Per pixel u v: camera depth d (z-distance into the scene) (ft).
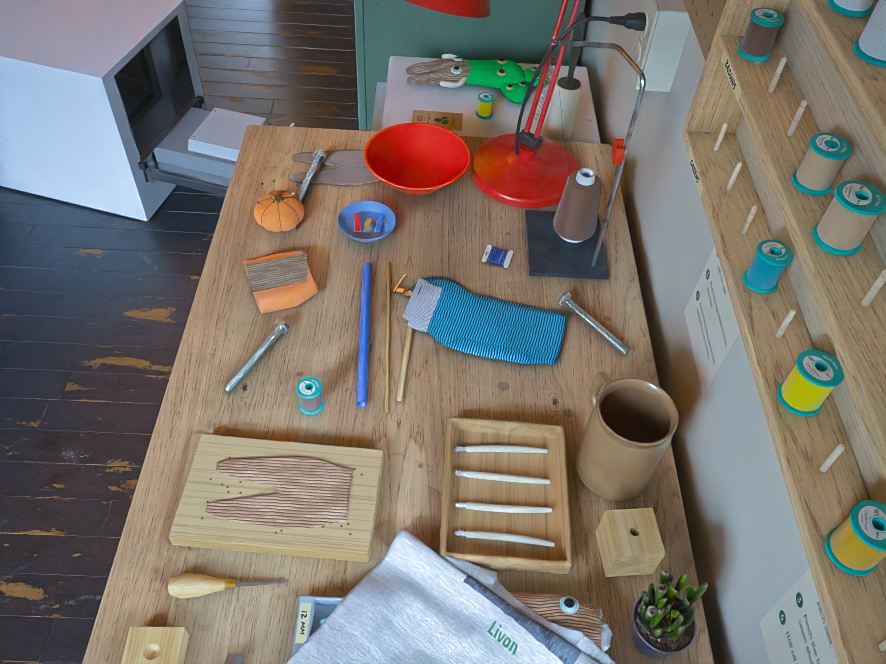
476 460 2.872
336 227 3.663
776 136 2.064
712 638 2.730
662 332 3.466
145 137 7.221
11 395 5.876
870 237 1.822
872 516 1.601
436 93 4.706
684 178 3.265
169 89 7.415
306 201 3.770
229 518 2.620
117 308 6.480
